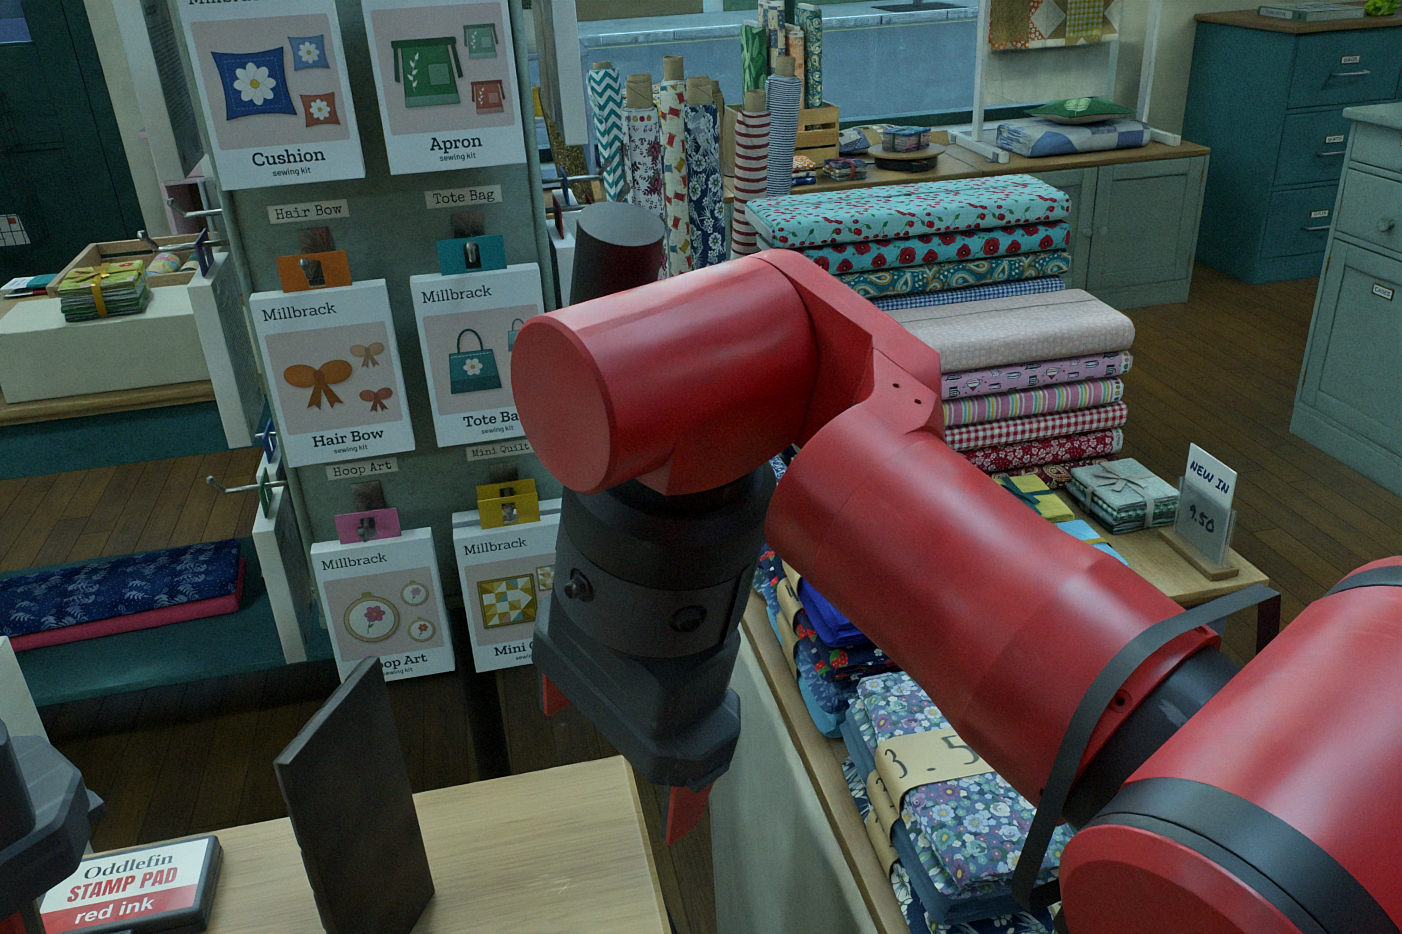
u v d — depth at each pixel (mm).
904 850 693
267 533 1167
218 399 1096
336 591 1143
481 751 1483
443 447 1157
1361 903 222
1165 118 4619
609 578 451
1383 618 275
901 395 377
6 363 1699
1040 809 303
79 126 3761
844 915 786
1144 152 3962
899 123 4539
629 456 382
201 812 2037
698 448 407
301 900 693
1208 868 228
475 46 950
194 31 900
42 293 2238
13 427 1753
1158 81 4542
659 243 433
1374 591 287
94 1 3617
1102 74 4279
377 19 925
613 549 440
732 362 400
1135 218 4040
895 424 364
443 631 1189
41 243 3901
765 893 1088
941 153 3873
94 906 673
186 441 1822
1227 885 225
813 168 3730
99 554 2900
